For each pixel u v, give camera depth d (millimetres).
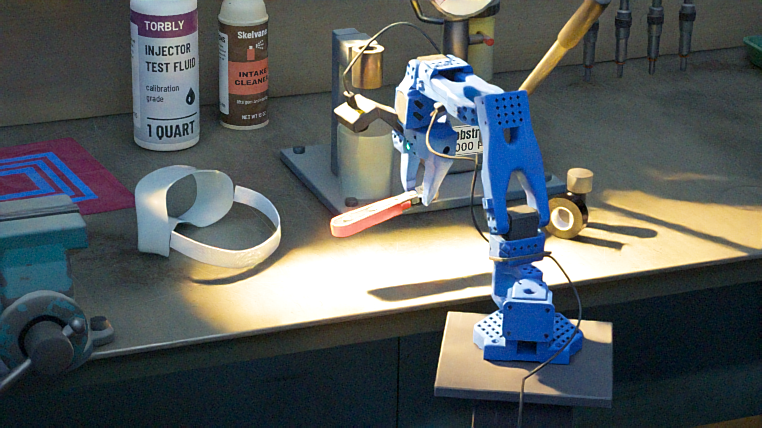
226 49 2598
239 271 2205
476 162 1989
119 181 2452
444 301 2144
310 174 2448
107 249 2255
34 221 1880
